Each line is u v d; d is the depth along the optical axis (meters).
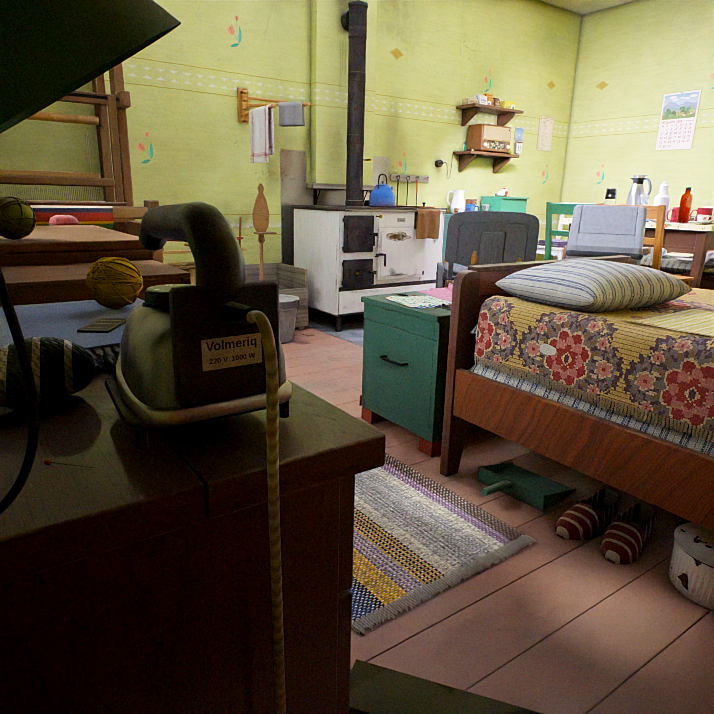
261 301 0.360
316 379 2.761
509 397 1.563
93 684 0.332
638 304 1.554
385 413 2.140
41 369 0.430
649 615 1.230
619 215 2.864
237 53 3.571
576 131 5.489
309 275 3.872
